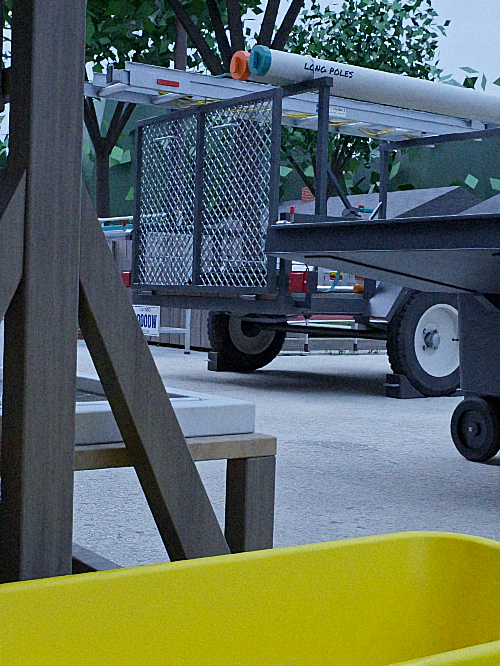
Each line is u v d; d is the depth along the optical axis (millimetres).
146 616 746
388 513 2163
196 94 4955
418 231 2166
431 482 2541
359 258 2415
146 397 842
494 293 2722
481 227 2023
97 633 725
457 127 5983
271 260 4361
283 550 818
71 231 792
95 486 2352
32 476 784
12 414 794
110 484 2382
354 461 2825
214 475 2542
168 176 5492
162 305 5175
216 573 780
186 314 7253
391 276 2630
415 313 4597
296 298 4390
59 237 787
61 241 788
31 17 768
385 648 865
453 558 885
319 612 830
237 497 965
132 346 833
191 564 771
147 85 4794
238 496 963
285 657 810
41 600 704
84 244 804
